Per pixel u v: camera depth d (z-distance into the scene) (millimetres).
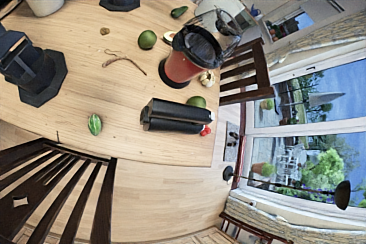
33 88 152
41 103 188
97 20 284
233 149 1688
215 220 1425
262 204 1090
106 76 310
